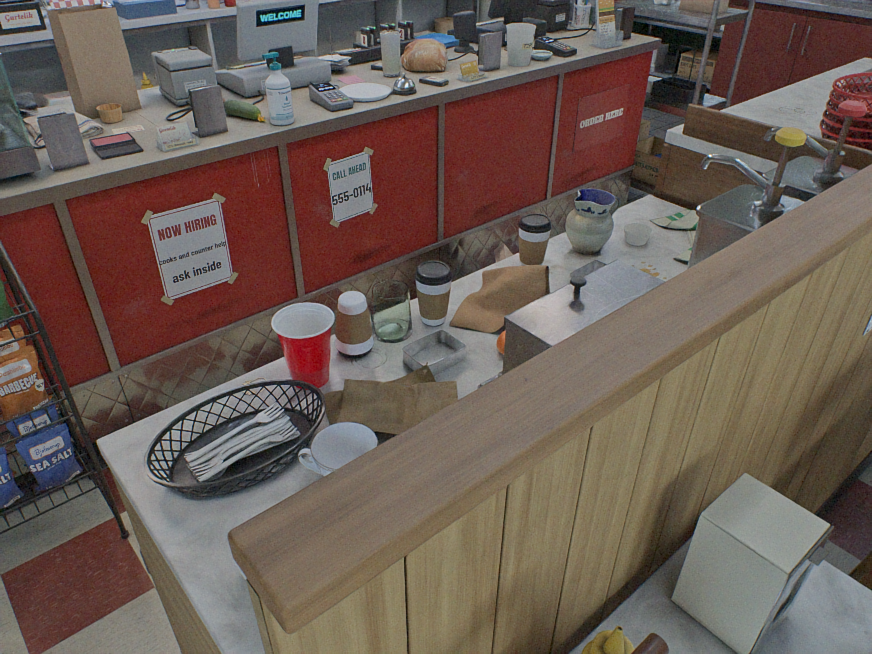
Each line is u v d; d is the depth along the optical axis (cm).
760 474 121.3
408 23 279.0
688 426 83.1
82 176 172.9
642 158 347.9
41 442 172.3
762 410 102.6
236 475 86.3
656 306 68.7
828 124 148.0
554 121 285.7
